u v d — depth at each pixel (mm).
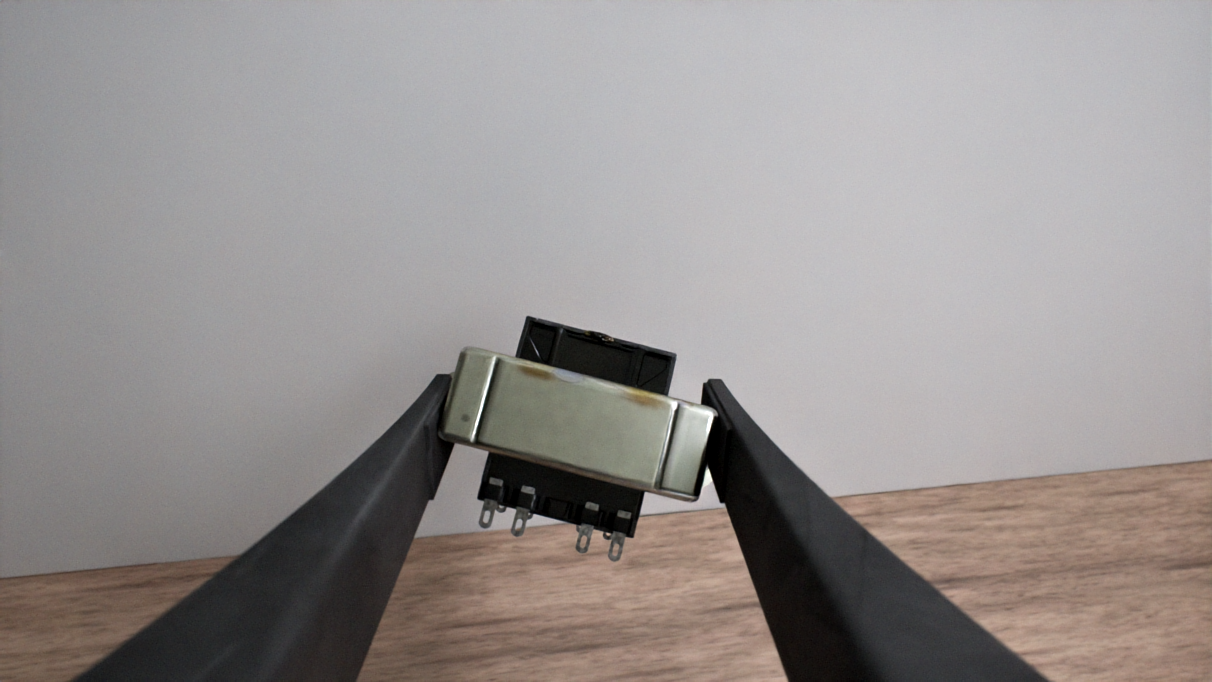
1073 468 352
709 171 186
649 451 132
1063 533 329
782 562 95
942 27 166
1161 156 206
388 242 188
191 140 159
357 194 176
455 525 303
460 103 162
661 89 167
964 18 165
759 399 267
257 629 70
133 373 209
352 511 93
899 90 177
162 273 184
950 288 236
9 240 171
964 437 312
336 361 218
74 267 179
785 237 208
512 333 221
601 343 146
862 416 287
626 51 159
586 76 162
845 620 75
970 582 307
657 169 183
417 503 122
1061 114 190
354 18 145
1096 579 312
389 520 104
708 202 194
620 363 146
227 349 208
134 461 239
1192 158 209
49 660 259
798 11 158
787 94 173
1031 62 177
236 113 156
